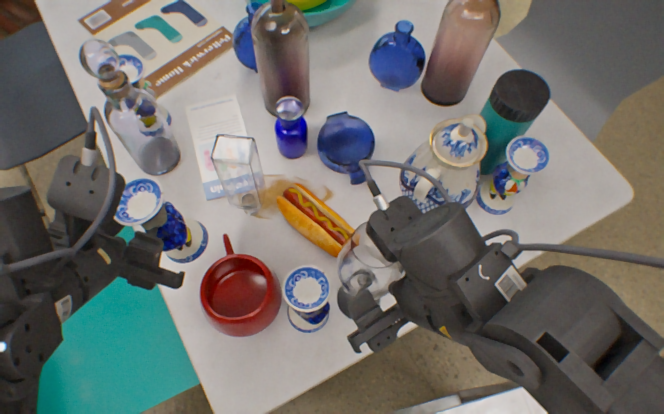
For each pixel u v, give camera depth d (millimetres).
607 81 1088
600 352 244
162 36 865
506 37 1235
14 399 258
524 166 623
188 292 674
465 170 607
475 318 297
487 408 649
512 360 257
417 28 882
